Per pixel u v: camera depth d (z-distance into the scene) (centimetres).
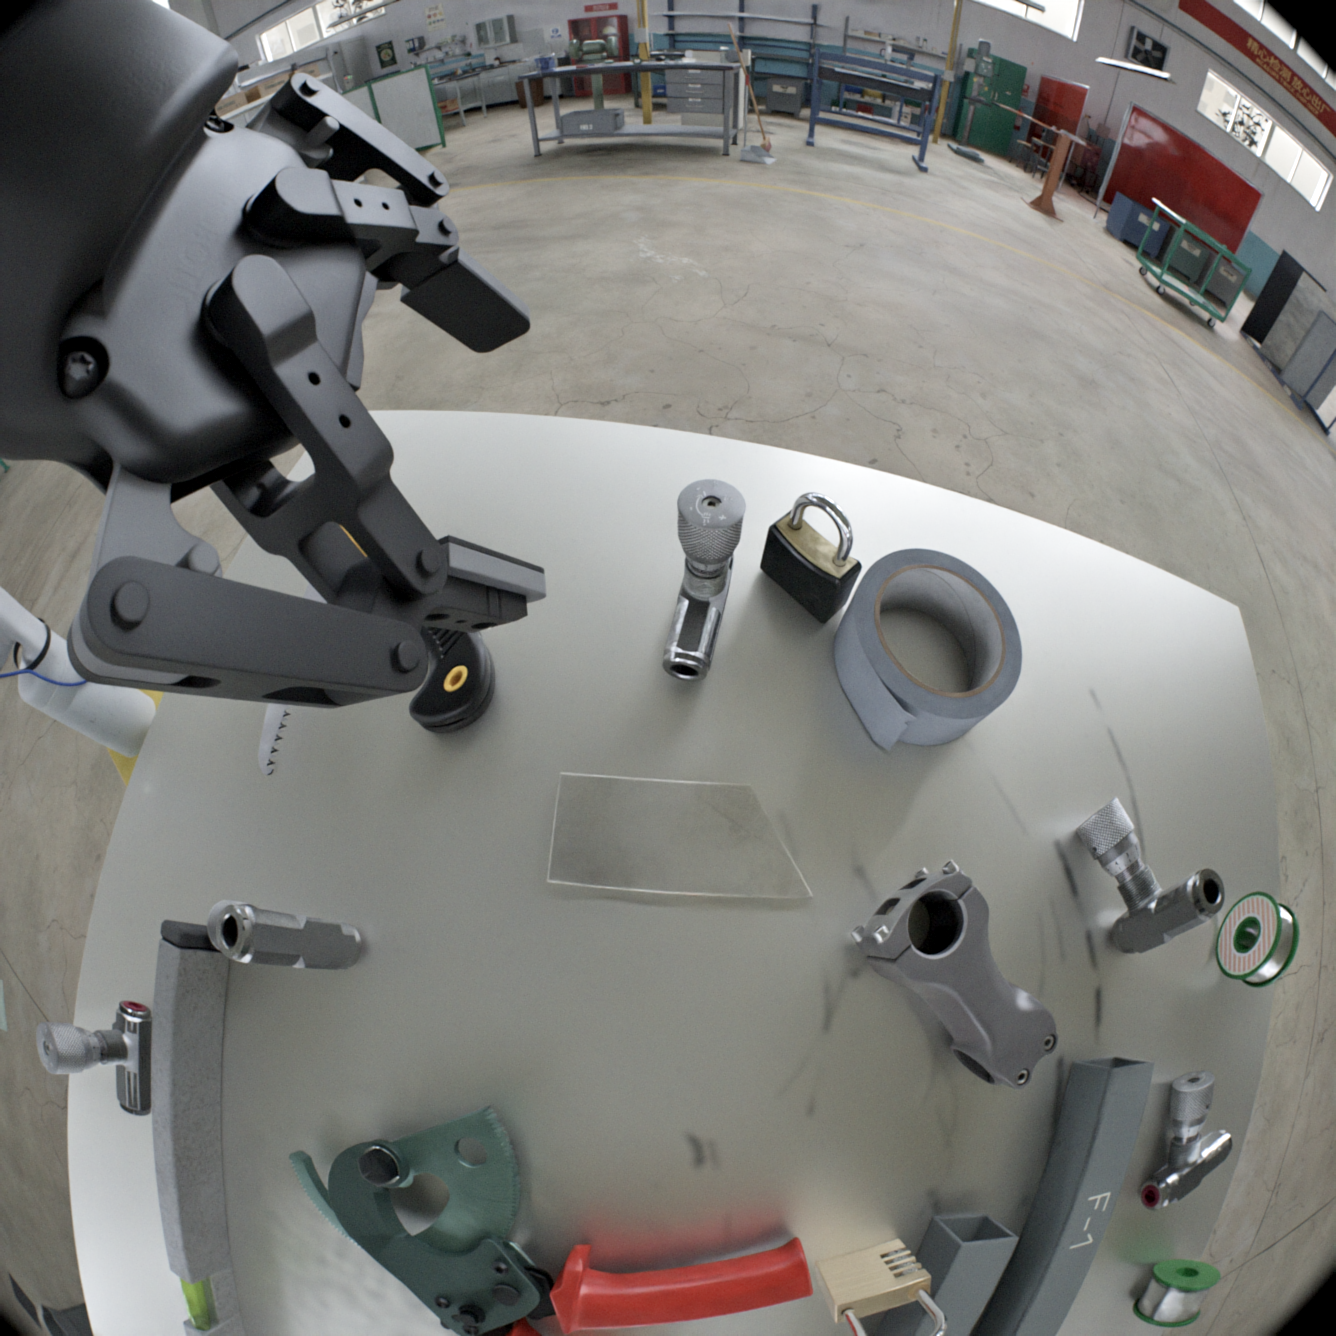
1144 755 28.5
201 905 26.8
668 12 432.6
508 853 28.6
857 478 39.1
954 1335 10.9
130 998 23.3
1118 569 35.2
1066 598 34.1
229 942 18.9
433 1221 19.0
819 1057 23.2
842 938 25.8
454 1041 24.1
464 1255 16.3
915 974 21.1
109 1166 16.1
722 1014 24.6
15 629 30.9
